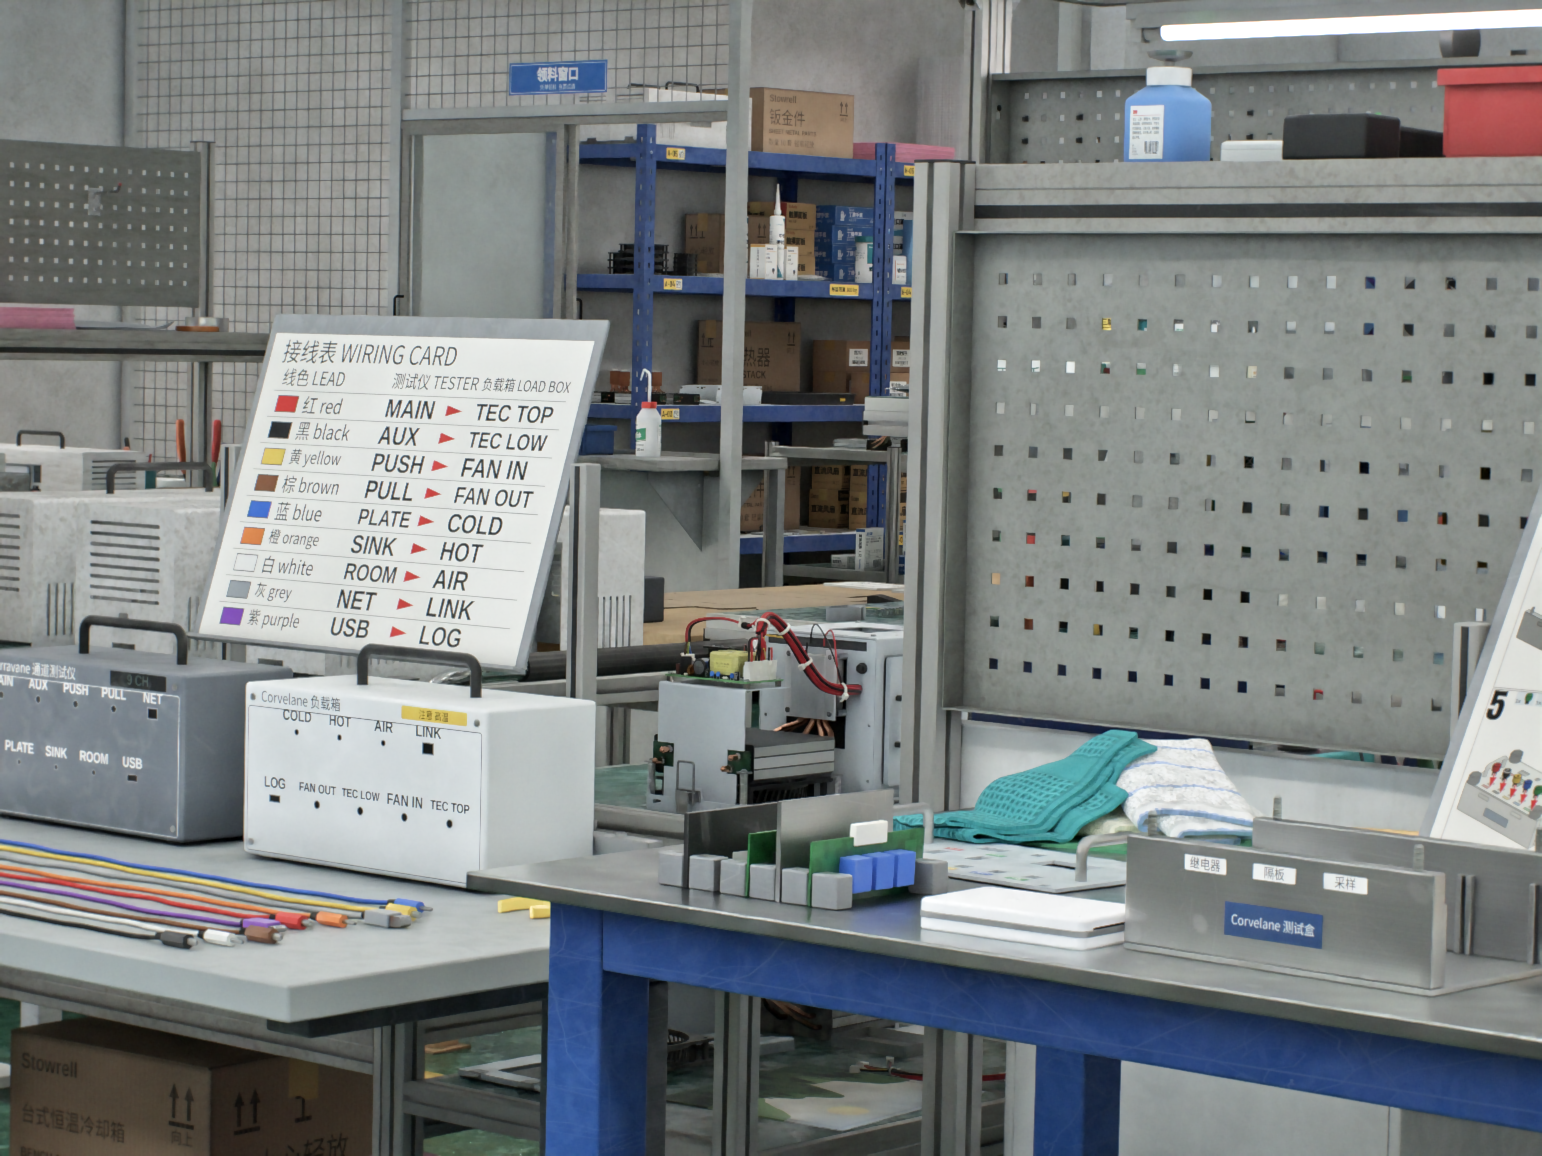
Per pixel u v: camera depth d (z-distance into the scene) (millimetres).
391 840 3224
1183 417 3284
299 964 2803
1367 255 3158
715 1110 3440
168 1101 4411
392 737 3220
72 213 7907
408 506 3492
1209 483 3269
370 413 3560
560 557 4519
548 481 3388
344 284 11990
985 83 6485
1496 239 3079
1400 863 2342
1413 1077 2162
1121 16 8951
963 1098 3486
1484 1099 2132
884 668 3637
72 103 11151
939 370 3411
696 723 3555
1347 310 3173
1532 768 2602
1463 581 3109
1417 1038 2107
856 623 3800
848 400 13196
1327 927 2225
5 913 3003
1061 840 2786
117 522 4363
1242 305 3241
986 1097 3736
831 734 3630
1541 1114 2109
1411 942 2185
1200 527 3276
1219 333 3257
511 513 3405
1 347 7541
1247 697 3250
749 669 3527
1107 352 3334
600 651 4050
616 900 2502
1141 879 2316
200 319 8062
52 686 3515
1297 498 3211
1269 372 3225
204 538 4242
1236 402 3248
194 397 8195
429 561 3454
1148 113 3444
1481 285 3089
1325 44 9579
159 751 3418
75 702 3493
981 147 6486
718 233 12990
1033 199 3387
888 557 11116
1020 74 6454
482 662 3376
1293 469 3213
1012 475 3407
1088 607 3357
